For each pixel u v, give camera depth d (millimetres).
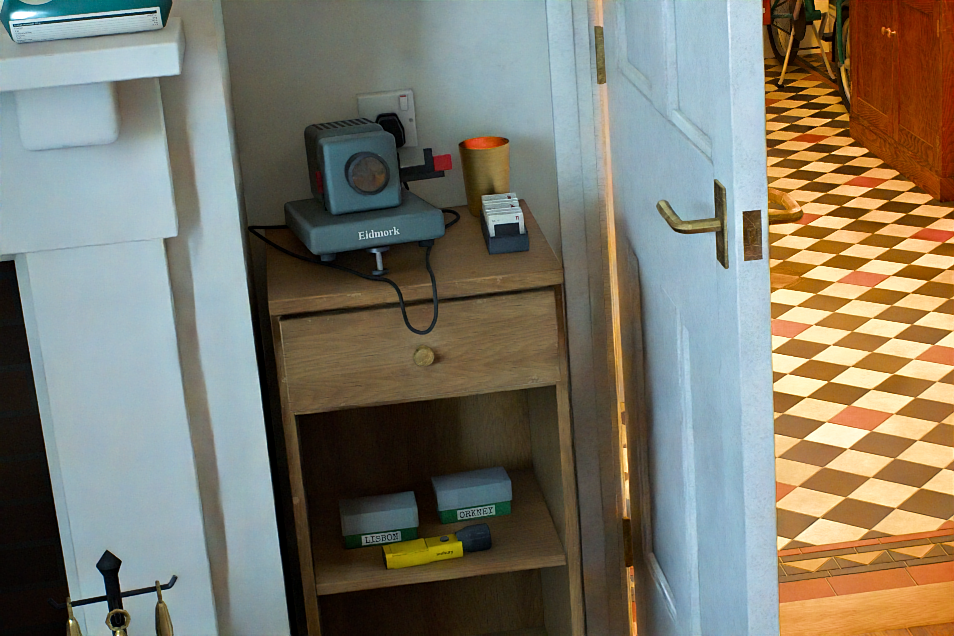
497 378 2627
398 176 2644
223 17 2794
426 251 2701
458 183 2920
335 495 3028
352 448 3023
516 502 2949
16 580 2998
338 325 2574
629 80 2709
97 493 2540
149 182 2408
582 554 3135
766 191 2131
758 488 2250
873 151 6289
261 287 2935
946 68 5561
